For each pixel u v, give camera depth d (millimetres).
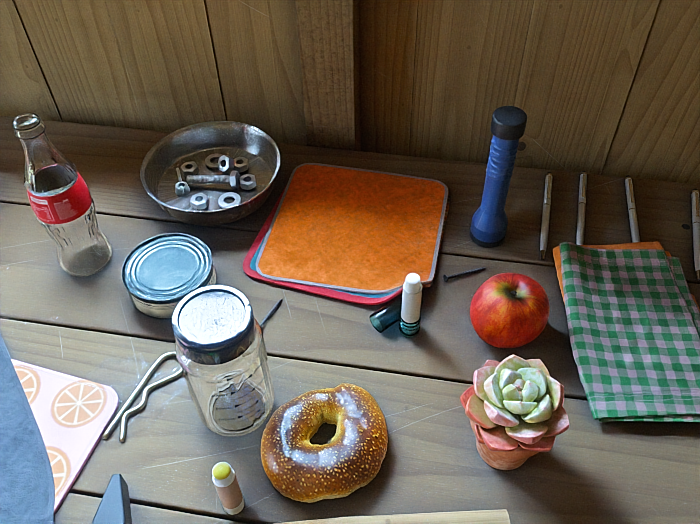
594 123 772
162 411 577
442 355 610
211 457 549
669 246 695
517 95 762
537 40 710
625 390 569
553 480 531
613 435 556
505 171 629
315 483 505
